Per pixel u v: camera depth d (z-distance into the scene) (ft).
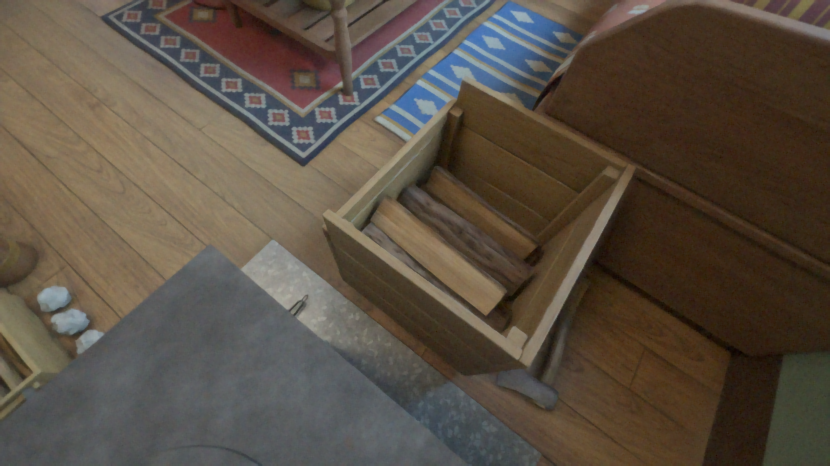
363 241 1.526
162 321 0.919
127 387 0.843
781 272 1.860
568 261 1.630
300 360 0.894
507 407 2.379
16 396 1.960
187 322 0.921
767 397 2.183
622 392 2.467
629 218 2.233
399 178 2.197
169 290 0.958
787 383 2.130
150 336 0.900
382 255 1.500
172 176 3.077
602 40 1.582
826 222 1.556
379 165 3.269
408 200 2.338
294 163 3.221
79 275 2.632
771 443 1.996
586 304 2.755
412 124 3.504
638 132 1.788
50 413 0.809
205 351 0.891
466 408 2.351
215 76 3.630
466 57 4.041
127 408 0.823
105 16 3.973
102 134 3.245
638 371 2.541
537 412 2.375
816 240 1.637
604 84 1.718
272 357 0.894
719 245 1.973
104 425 0.805
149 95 3.505
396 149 3.371
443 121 2.251
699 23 1.332
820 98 1.276
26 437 0.785
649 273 2.483
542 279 1.891
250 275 2.691
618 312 2.740
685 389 2.502
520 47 4.201
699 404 2.461
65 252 2.699
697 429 2.386
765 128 1.444
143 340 0.894
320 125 3.403
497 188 2.624
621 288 2.836
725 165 1.644
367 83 3.724
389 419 0.845
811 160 1.426
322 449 0.808
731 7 1.260
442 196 2.486
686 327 2.716
